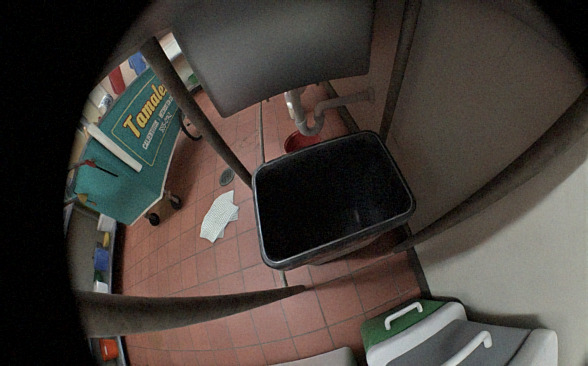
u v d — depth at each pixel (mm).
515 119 145
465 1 85
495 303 281
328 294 741
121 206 409
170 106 670
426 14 175
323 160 474
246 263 781
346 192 702
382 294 739
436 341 323
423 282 687
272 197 478
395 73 318
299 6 146
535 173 116
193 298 145
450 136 319
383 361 349
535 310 156
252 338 655
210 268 763
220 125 1170
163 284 700
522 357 101
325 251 335
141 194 496
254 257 793
